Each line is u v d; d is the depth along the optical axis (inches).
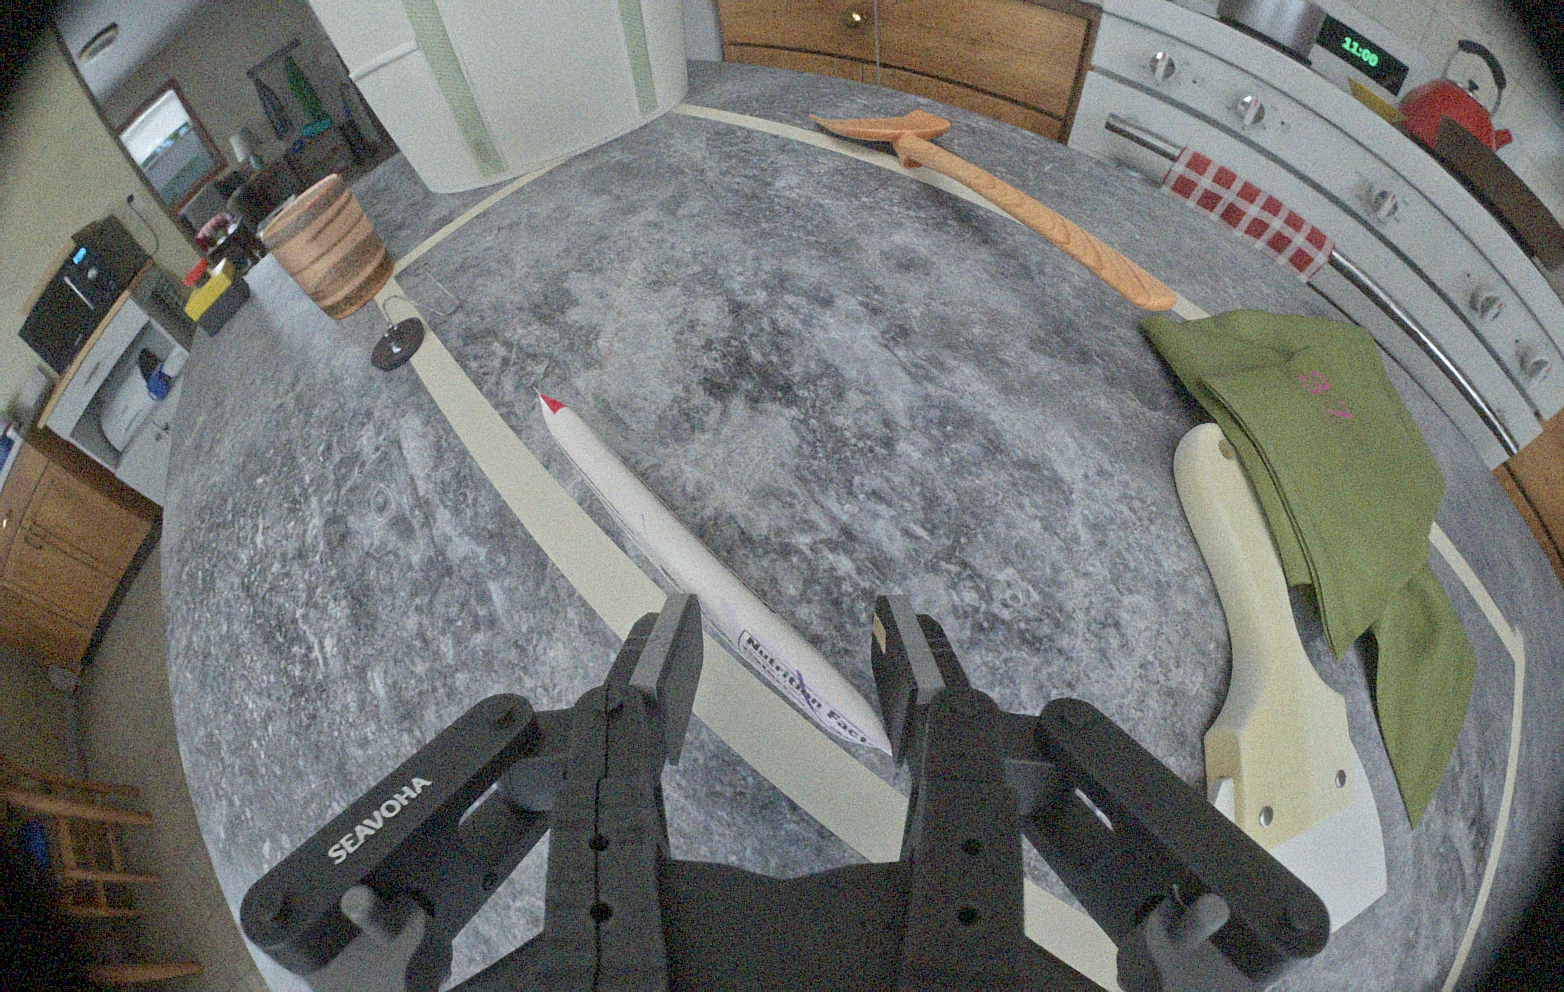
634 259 9.65
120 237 23.11
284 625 5.82
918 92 24.16
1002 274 8.76
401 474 7.27
